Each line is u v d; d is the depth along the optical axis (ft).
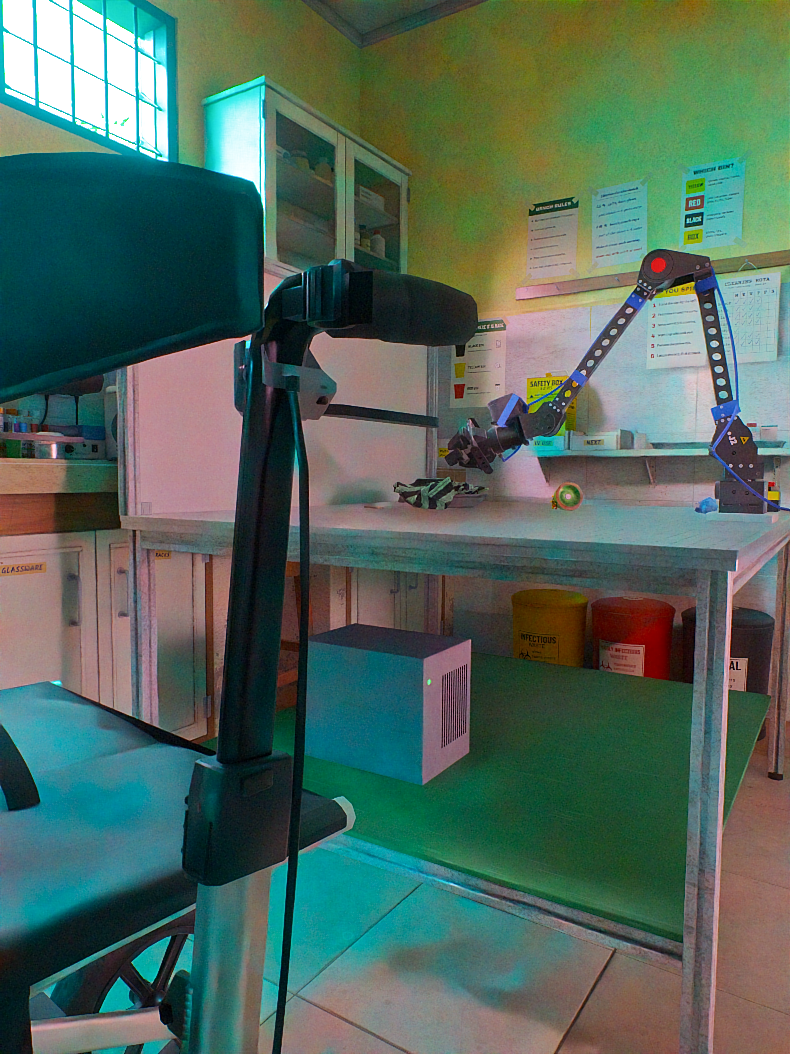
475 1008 3.879
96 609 5.872
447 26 10.345
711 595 3.164
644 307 9.073
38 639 5.458
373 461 7.699
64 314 1.283
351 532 4.052
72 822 1.495
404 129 10.822
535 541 3.498
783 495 8.362
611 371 9.341
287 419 1.260
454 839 4.136
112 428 5.774
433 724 4.933
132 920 1.211
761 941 4.460
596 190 9.328
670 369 8.949
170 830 1.458
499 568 3.674
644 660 8.267
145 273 1.228
